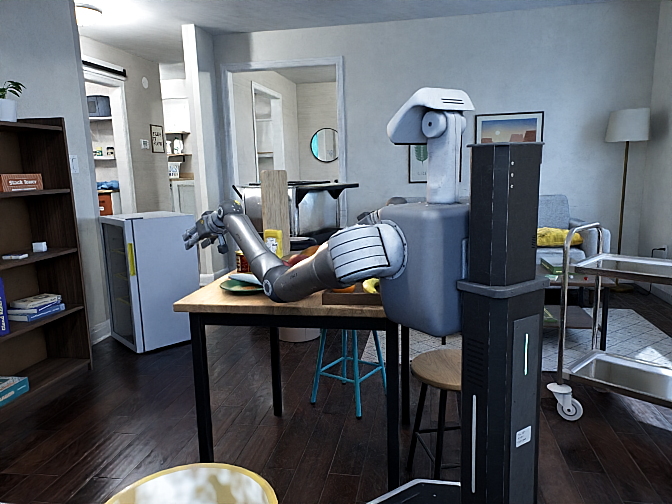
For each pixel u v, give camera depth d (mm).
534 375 1028
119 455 2114
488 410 996
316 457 2050
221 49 5074
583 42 4484
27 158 2849
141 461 2064
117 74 5512
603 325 3026
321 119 8184
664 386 2146
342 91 4913
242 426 2310
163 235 3247
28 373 2824
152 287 3239
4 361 2757
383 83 4846
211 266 5070
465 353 1025
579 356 3010
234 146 5287
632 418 2304
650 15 4363
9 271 2781
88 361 2995
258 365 3008
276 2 4110
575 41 4494
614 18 4412
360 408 2348
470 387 1026
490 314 963
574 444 2104
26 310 2668
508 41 4589
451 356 1852
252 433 2247
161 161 6427
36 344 2971
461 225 1030
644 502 1754
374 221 1575
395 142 1129
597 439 2139
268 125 8346
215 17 4480
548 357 3004
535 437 1062
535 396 1040
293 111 8024
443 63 4719
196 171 4923
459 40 4660
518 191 952
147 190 6114
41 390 2646
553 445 2099
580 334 3382
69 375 2866
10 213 2786
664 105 4212
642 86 4462
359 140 4980
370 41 4802
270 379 2806
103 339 3557
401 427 2262
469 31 4633
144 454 2114
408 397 2265
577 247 4229
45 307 2741
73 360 2992
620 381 2198
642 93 4471
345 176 5063
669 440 2126
